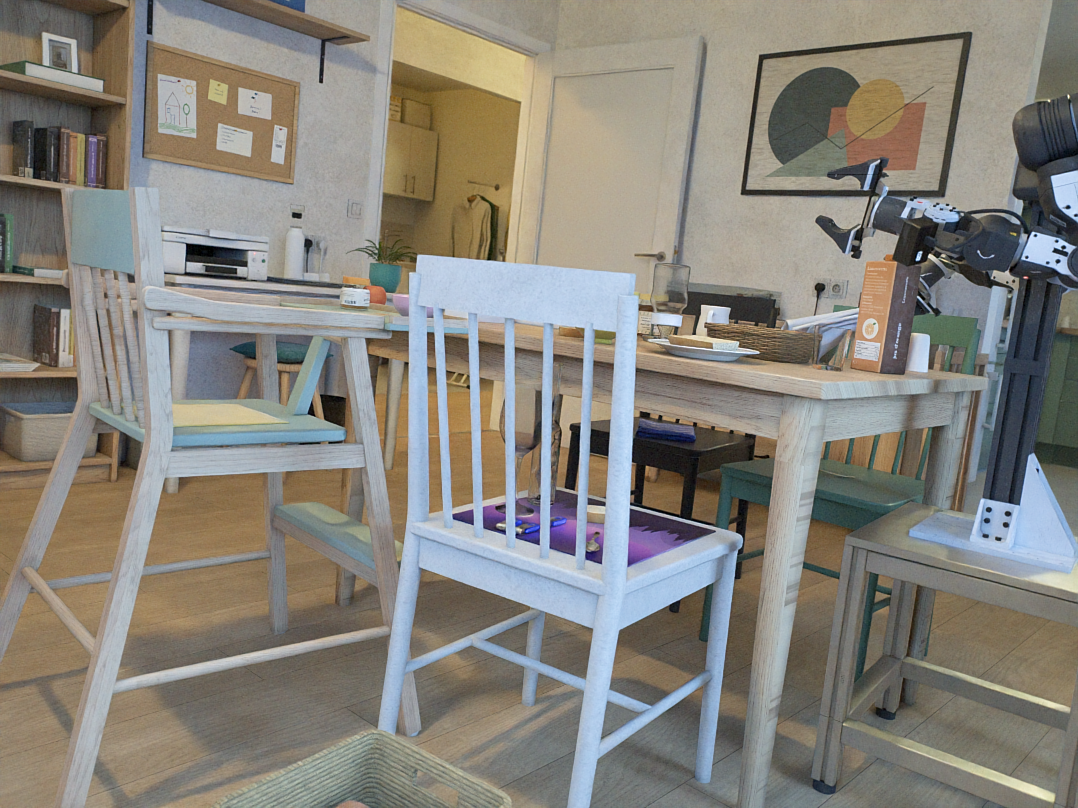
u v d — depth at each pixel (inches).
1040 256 55.25
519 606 94.66
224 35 140.97
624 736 53.10
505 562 53.04
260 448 58.25
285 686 71.95
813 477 57.36
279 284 130.38
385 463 151.97
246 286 125.99
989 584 57.66
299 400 67.18
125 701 67.31
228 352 149.79
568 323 47.73
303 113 152.97
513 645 84.44
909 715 78.79
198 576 93.98
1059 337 234.61
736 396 59.92
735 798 62.64
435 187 332.67
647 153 174.03
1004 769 71.18
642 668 82.36
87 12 124.22
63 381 130.44
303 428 62.34
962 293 141.24
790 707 77.70
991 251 56.14
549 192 189.78
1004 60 136.74
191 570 95.51
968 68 140.05
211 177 142.93
